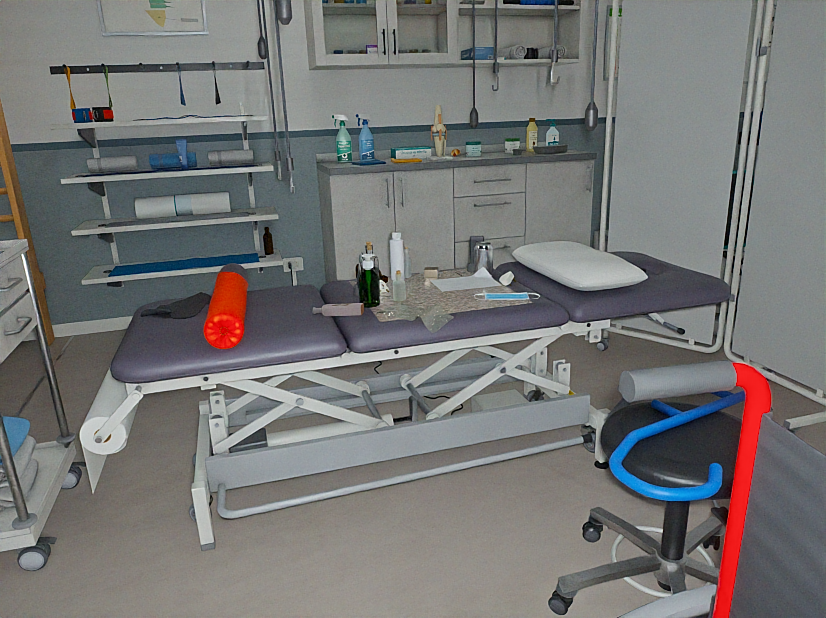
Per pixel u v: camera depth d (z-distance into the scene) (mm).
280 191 3671
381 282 2003
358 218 3361
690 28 2408
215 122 3463
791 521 566
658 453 1265
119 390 1743
